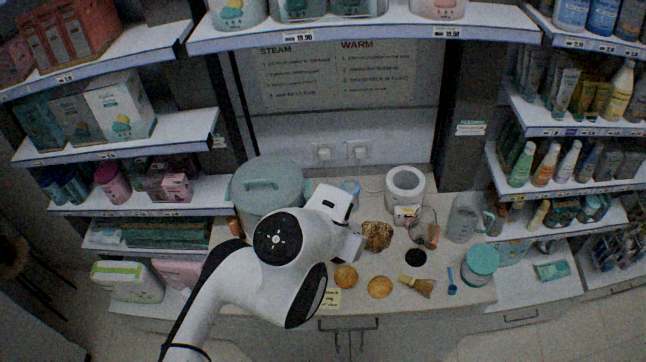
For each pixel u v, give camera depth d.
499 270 1.580
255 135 1.249
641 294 1.666
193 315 0.471
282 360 1.550
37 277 2.004
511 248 1.448
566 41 0.667
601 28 0.650
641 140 1.062
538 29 0.672
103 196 1.215
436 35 0.696
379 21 0.700
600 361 1.472
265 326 1.185
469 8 0.740
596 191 1.059
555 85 0.845
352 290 1.080
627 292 1.707
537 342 1.654
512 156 1.068
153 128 0.980
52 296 2.049
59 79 0.751
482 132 1.084
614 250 1.467
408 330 1.217
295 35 0.707
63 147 0.979
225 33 0.725
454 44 0.956
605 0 0.595
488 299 1.005
